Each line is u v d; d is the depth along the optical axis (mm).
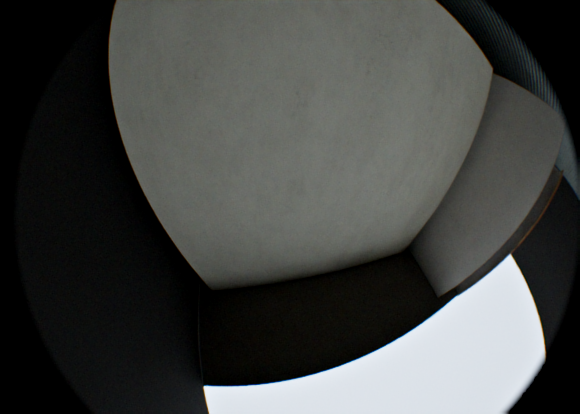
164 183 640
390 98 601
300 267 1501
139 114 395
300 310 1445
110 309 353
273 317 1376
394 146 805
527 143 350
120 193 558
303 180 843
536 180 339
